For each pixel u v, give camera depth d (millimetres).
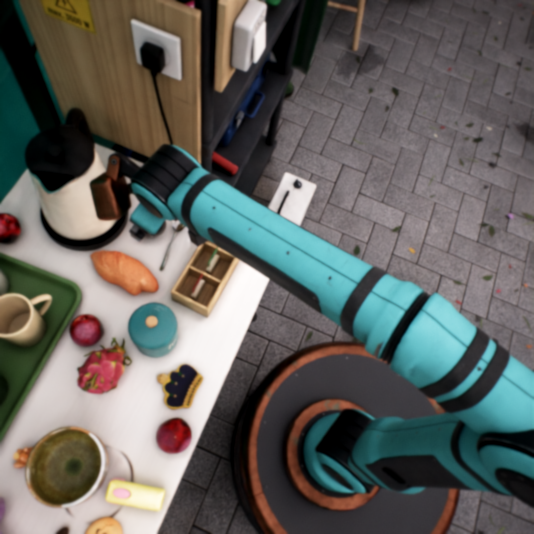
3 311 881
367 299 486
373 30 2457
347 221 1996
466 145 2229
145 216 749
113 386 867
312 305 547
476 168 2184
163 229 1005
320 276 511
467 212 2084
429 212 2060
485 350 457
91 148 849
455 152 2206
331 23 2444
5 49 1087
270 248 540
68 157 831
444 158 2186
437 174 2146
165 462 866
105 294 974
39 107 1292
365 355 1317
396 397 1280
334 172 2085
